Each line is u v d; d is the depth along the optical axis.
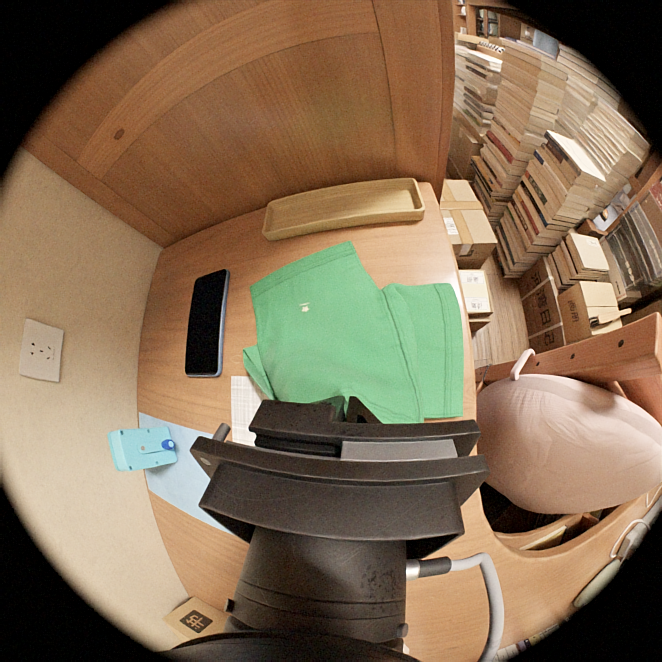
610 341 0.116
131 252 0.318
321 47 0.092
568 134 0.305
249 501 0.051
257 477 0.060
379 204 0.277
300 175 0.285
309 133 0.212
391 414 0.152
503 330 0.877
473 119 0.614
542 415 0.179
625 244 0.275
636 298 0.307
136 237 0.324
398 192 0.276
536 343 0.765
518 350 0.838
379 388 0.166
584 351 0.163
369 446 0.071
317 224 0.273
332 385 0.144
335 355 0.218
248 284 0.297
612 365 0.103
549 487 0.154
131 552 0.148
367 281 0.251
